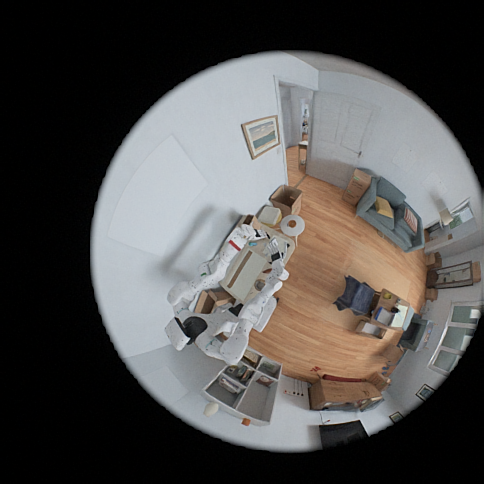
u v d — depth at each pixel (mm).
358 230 1768
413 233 1102
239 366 824
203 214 661
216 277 465
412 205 1117
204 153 352
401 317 879
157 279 375
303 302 1497
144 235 221
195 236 677
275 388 610
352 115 485
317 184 2117
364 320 1321
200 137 236
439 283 762
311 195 2021
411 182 806
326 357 1177
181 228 513
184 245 594
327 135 1052
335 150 1278
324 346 1254
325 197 1997
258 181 1040
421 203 890
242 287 882
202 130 204
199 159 354
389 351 890
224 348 266
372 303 1243
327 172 1872
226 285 889
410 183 839
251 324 495
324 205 1939
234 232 469
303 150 2705
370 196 1183
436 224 1150
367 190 1365
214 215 778
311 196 2013
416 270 1424
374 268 1558
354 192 1609
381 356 974
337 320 1377
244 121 361
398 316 898
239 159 638
